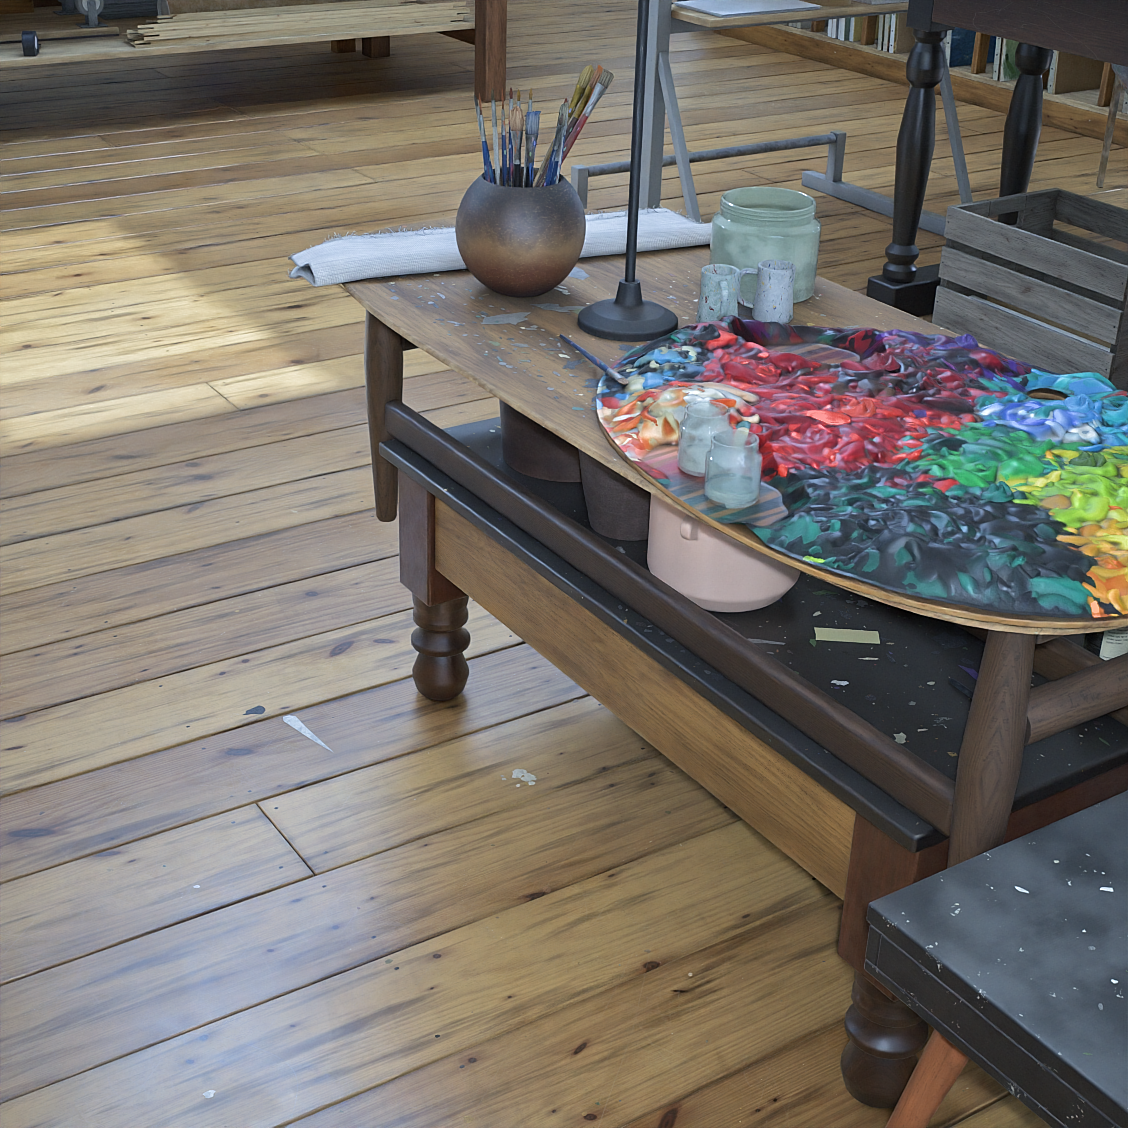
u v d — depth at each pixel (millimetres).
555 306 1744
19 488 2608
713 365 1522
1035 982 1129
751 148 4067
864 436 1399
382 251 1869
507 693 2124
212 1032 1580
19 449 2737
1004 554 1201
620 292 1680
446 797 1923
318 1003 1619
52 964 1656
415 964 1672
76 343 3172
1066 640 1524
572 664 1767
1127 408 1449
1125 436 1413
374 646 2217
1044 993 1119
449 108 4999
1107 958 1153
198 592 2331
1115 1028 1092
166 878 1778
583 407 1504
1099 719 1487
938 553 1211
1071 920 1187
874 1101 1503
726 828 1887
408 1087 1526
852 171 4497
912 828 1336
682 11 3440
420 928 1721
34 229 3804
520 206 1689
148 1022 1589
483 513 1816
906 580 1201
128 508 2558
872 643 1594
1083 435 1399
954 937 1167
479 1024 1601
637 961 1687
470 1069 1549
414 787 1939
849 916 1450
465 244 1728
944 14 3128
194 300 3410
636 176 1630
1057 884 1223
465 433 2007
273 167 4343
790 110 5118
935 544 1220
